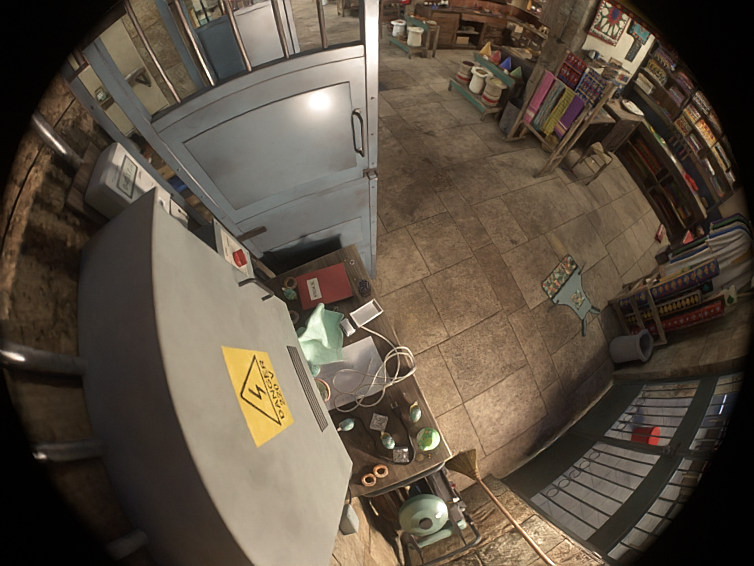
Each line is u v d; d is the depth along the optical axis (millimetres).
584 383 1689
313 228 1031
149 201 227
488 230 2123
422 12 2662
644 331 1406
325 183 804
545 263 2032
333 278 1041
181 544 112
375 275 1908
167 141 403
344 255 1093
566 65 1370
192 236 332
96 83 695
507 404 1679
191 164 499
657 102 1445
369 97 538
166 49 649
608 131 2008
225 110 419
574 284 1967
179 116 367
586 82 1302
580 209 2240
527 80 2047
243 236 870
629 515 417
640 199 2380
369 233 1261
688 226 1729
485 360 1791
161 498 129
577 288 1953
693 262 1092
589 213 2235
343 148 678
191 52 837
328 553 238
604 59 1368
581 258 2053
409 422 888
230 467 199
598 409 1490
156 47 598
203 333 279
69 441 92
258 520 179
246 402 307
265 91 422
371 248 1433
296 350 685
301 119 530
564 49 1263
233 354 336
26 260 100
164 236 253
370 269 1754
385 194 2227
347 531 593
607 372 1701
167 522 120
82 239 215
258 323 494
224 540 123
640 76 1446
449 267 2018
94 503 79
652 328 1423
